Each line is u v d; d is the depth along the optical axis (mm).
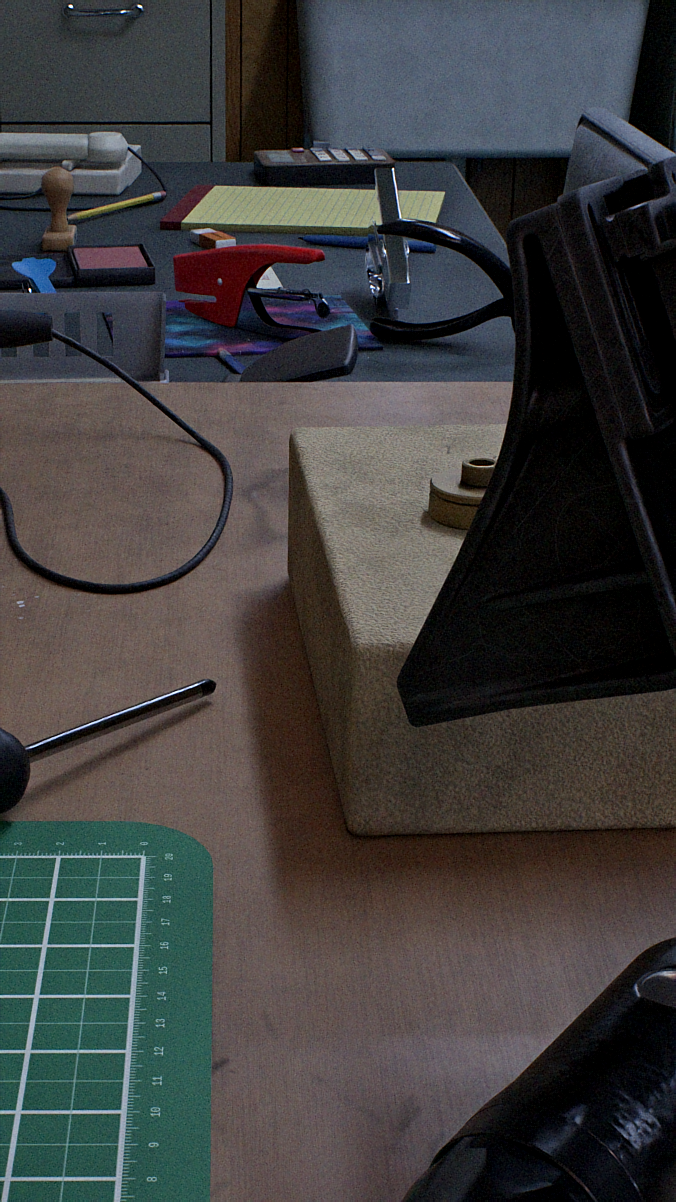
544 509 426
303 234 1981
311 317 1643
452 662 450
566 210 385
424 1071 492
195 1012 510
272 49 3724
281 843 600
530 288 395
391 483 714
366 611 599
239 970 535
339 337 1294
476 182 3828
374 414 1027
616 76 3214
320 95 3235
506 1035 506
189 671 721
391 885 577
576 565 427
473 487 670
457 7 3160
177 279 1642
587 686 423
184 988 521
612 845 599
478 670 447
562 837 604
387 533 664
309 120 3300
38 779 640
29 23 3115
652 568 400
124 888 569
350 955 542
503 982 529
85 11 3067
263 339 1575
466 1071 492
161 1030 503
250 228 1991
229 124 3781
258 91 3756
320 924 557
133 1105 473
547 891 574
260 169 2254
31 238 1964
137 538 852
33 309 1449
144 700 697
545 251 389
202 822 613
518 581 435
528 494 427
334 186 2234
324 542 660
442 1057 497
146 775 643
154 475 933
